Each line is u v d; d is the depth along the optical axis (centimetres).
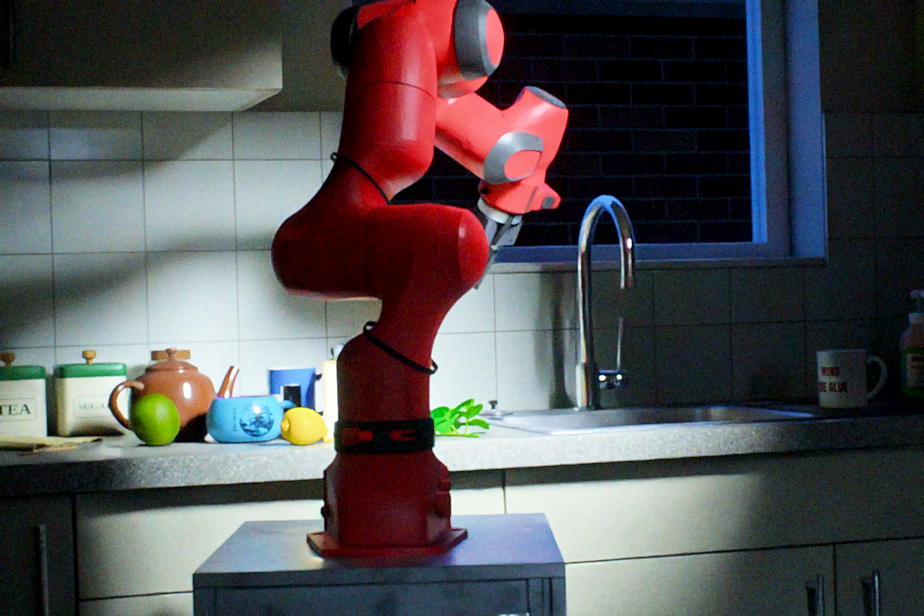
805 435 276.3
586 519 270.0
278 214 315.0
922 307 333.4
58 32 274.1
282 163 315.2
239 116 313.0
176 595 251.9
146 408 264.4
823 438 277.2
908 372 331.9
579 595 269.6
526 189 279.9
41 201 303.1
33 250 302.6
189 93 285.4
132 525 250.2
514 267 328.6
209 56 280.8
